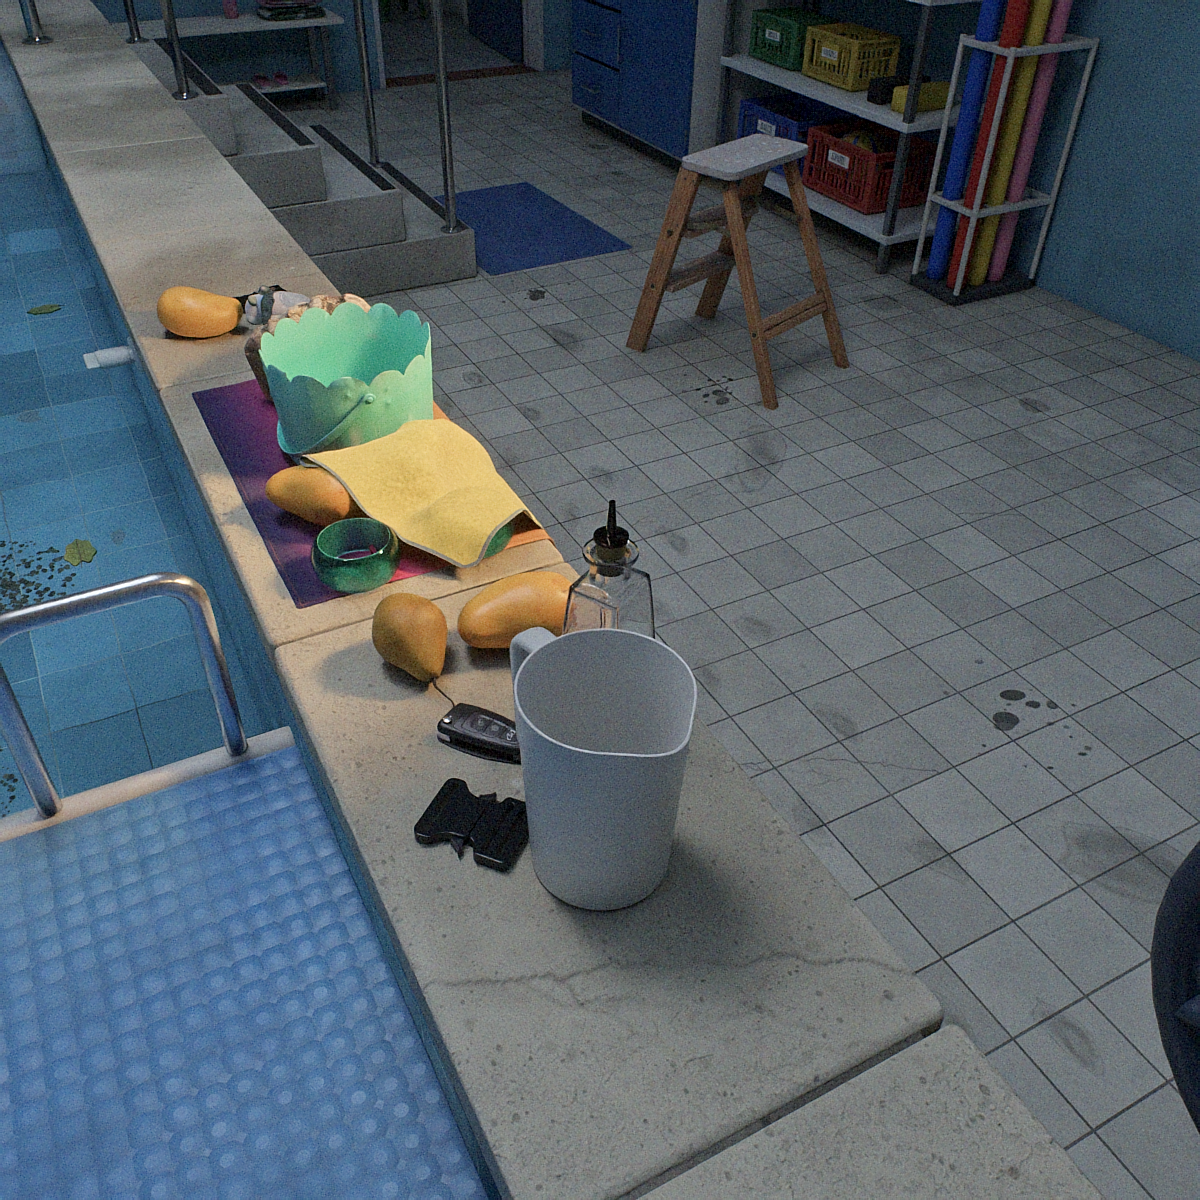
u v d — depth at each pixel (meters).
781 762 1.997
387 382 1.102
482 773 0.834
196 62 5.495
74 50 2.816
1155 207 3.345
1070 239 3.652
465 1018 0.672
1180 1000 0.563
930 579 2.449
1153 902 1.760
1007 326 3.554
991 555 2.526
